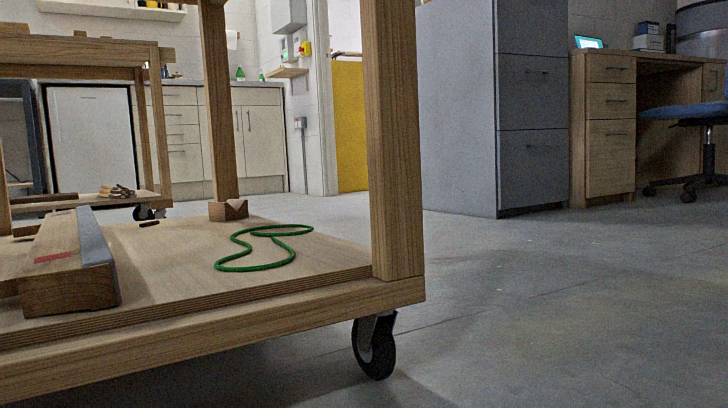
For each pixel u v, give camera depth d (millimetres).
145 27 4035
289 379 740
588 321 913
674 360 739
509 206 2173
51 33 3719
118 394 720
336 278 657
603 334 850
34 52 1865
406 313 1006
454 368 749
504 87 2107
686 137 2882
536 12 2169
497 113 2110
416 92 652
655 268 1249
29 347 485
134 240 984
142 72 2541
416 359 788
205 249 852
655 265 1277
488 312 988
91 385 754
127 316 532
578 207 2377
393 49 629
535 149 2229
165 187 2132
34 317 520
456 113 2315
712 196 2562
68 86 3447
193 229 1093
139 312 538
